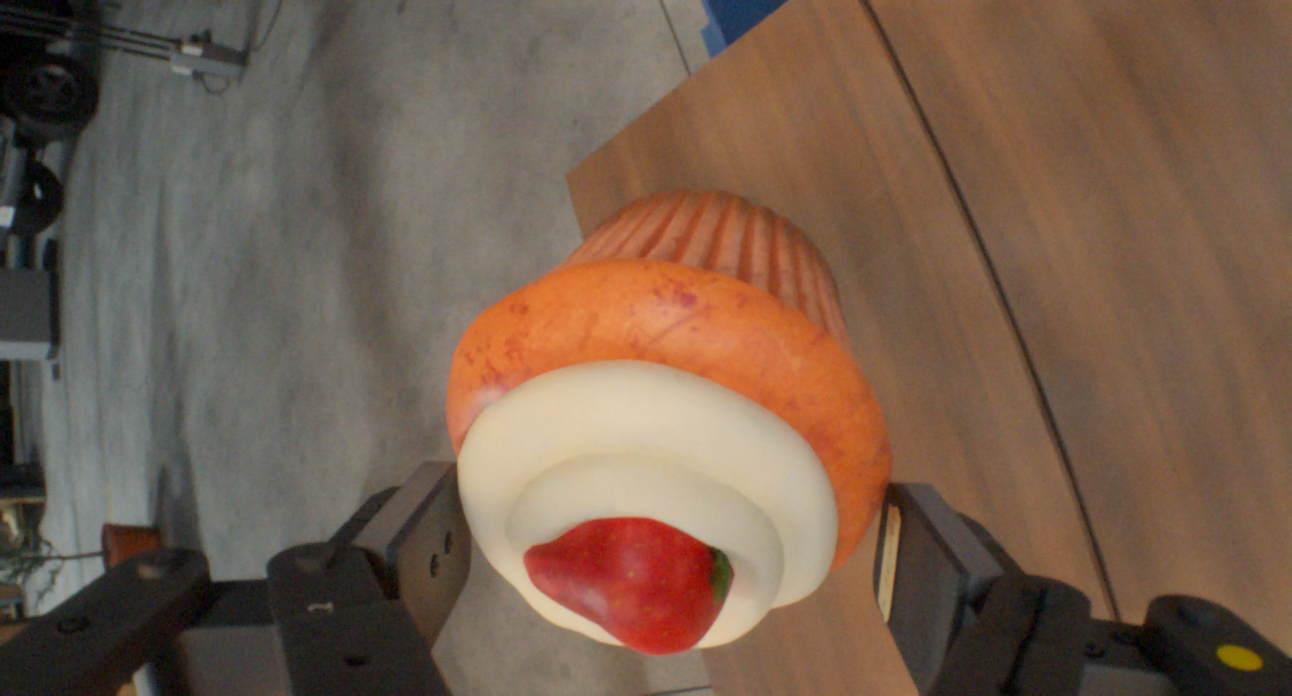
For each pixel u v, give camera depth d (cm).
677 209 13.9
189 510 373.9
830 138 28.3
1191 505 20.0
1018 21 23.5
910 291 26.3
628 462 10.3
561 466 10.8
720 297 10.7
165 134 420.7
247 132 325.2
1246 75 18.8
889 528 12.5
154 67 452.0
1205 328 19.9
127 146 490.3
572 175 37.6
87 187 591.3
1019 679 6.2
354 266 252.6
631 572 10.3
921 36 25.8
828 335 11.1
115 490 494.8
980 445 24.5
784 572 11.9
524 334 11.5
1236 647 7.1
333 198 264.4
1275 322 18.5
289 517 287.0
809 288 12.6
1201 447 19.9
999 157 24.1
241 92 333.6
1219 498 19.5
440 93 221.0
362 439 247.6
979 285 24.6
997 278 24.3
